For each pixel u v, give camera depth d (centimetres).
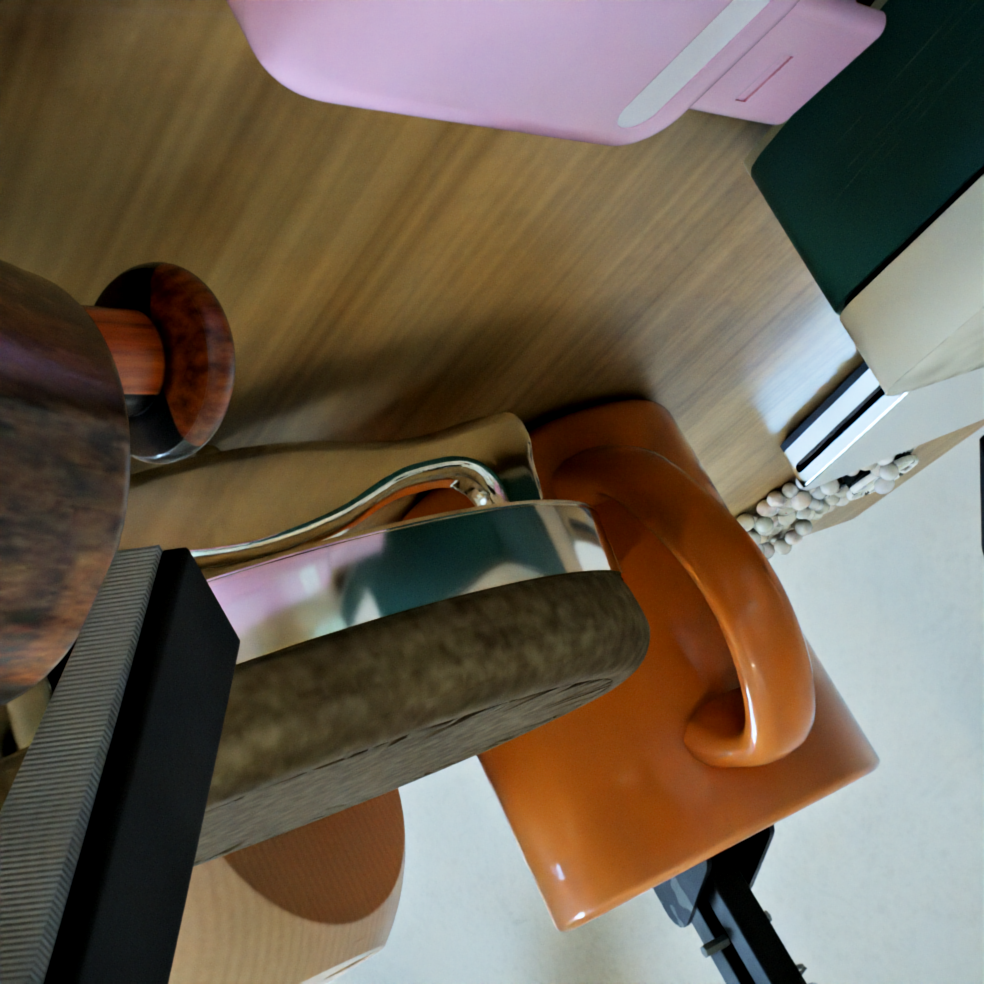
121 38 15.1
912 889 70.5
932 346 21.7
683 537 27.6
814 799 29.6
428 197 20.9
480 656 21.6
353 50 13.5
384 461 26.1
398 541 21.8
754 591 27.0
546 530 23.8
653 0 15.1
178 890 9.3
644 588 30.7
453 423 29.8
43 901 8.3
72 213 17.3
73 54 15.0
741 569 27.1
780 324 34.3
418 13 13.4
